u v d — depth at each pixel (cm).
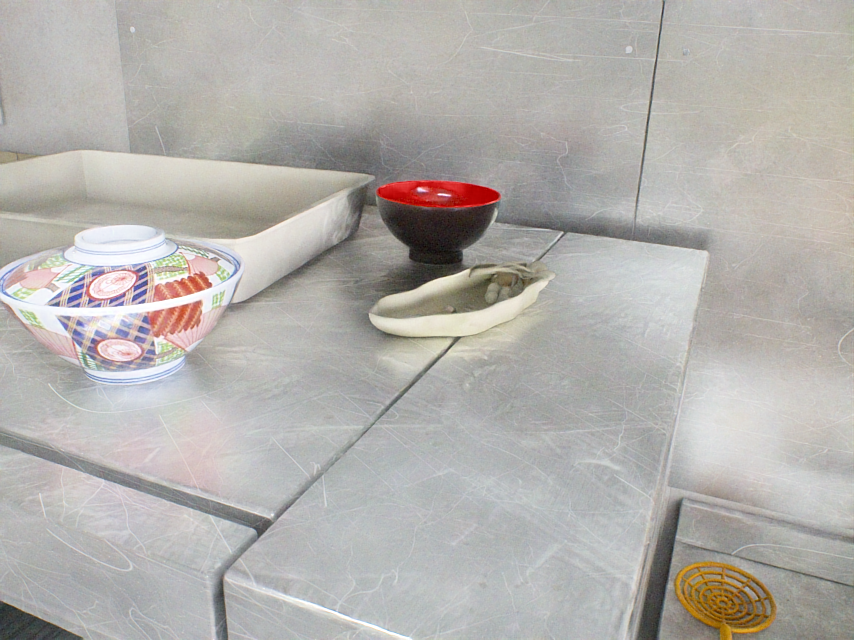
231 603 29.6
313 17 92.3
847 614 83.4
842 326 80.1
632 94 80.8
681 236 83.7
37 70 113.4
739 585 87.5
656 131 81.0
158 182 86.7
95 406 41.7
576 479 36.6
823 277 79.2
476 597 28.6
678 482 93.8
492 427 41.2
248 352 49.5
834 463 85.3
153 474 35.7
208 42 99.4
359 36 90.8
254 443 38.7
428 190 75.2
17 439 38.8
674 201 82.7
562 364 49.5
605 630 27.2
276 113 98.9
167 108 105.7
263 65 97.3
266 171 82.6
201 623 30.9
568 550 31.5
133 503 34.0
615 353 51.6
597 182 85.4
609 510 34.3
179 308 40.3
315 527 32.3
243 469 36.3
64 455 37.6
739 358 85.6
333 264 68.7
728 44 75.5
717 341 86.0
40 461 36.9
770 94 75.5
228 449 38.0
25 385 43.7
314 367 47.7
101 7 104.8
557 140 85.6
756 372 85.4
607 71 81.0
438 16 86.2
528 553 31.2
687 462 92.4
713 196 80.9
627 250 77.2
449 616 27.6
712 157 79.7
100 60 108.0
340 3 90.4
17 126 118.9
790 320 82.0
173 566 30.4
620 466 37.9
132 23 103.2
